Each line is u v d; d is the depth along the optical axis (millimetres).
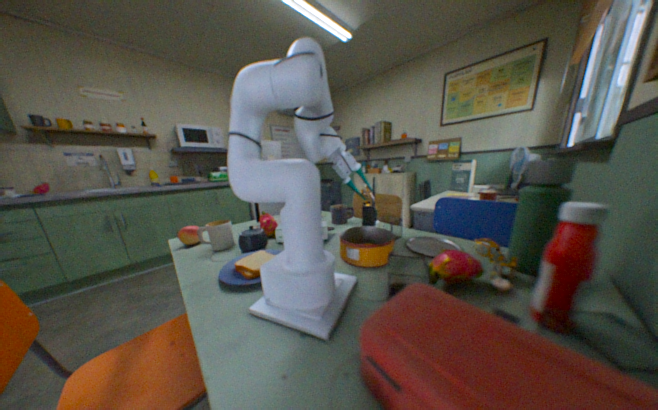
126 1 1523
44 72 1709
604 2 852
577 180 887
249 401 226
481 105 2095
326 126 519
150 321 1319
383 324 225
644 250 362
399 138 2849
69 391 504
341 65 2633
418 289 285
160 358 584
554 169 384
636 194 422
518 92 1877
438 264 409
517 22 1798
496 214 852
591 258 257
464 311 236
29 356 1098
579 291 270
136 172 2200
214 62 2415
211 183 2236
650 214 366
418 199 2830
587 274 261
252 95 349
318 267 356
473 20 1912
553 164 383
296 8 1574
